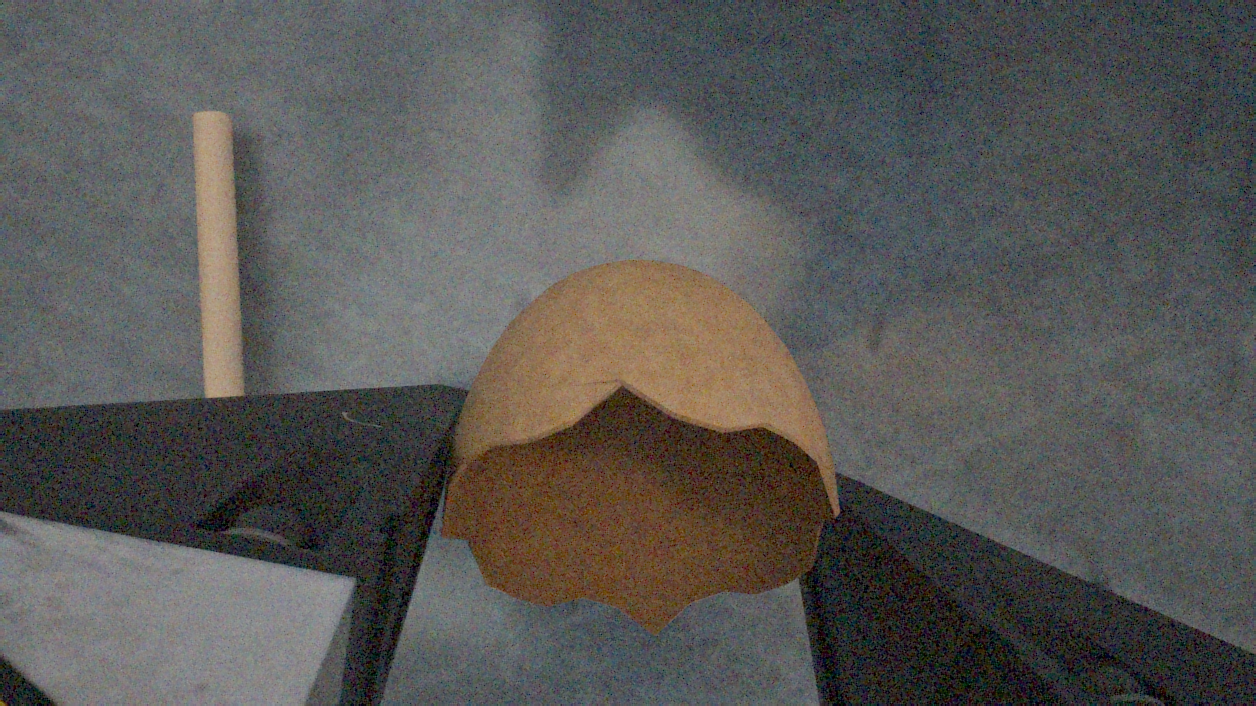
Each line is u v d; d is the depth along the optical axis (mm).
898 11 184
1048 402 184
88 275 173
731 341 80
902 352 182
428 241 177
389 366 176
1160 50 187
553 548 104
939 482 182
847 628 90
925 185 183
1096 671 60
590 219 179
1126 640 70
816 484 93
